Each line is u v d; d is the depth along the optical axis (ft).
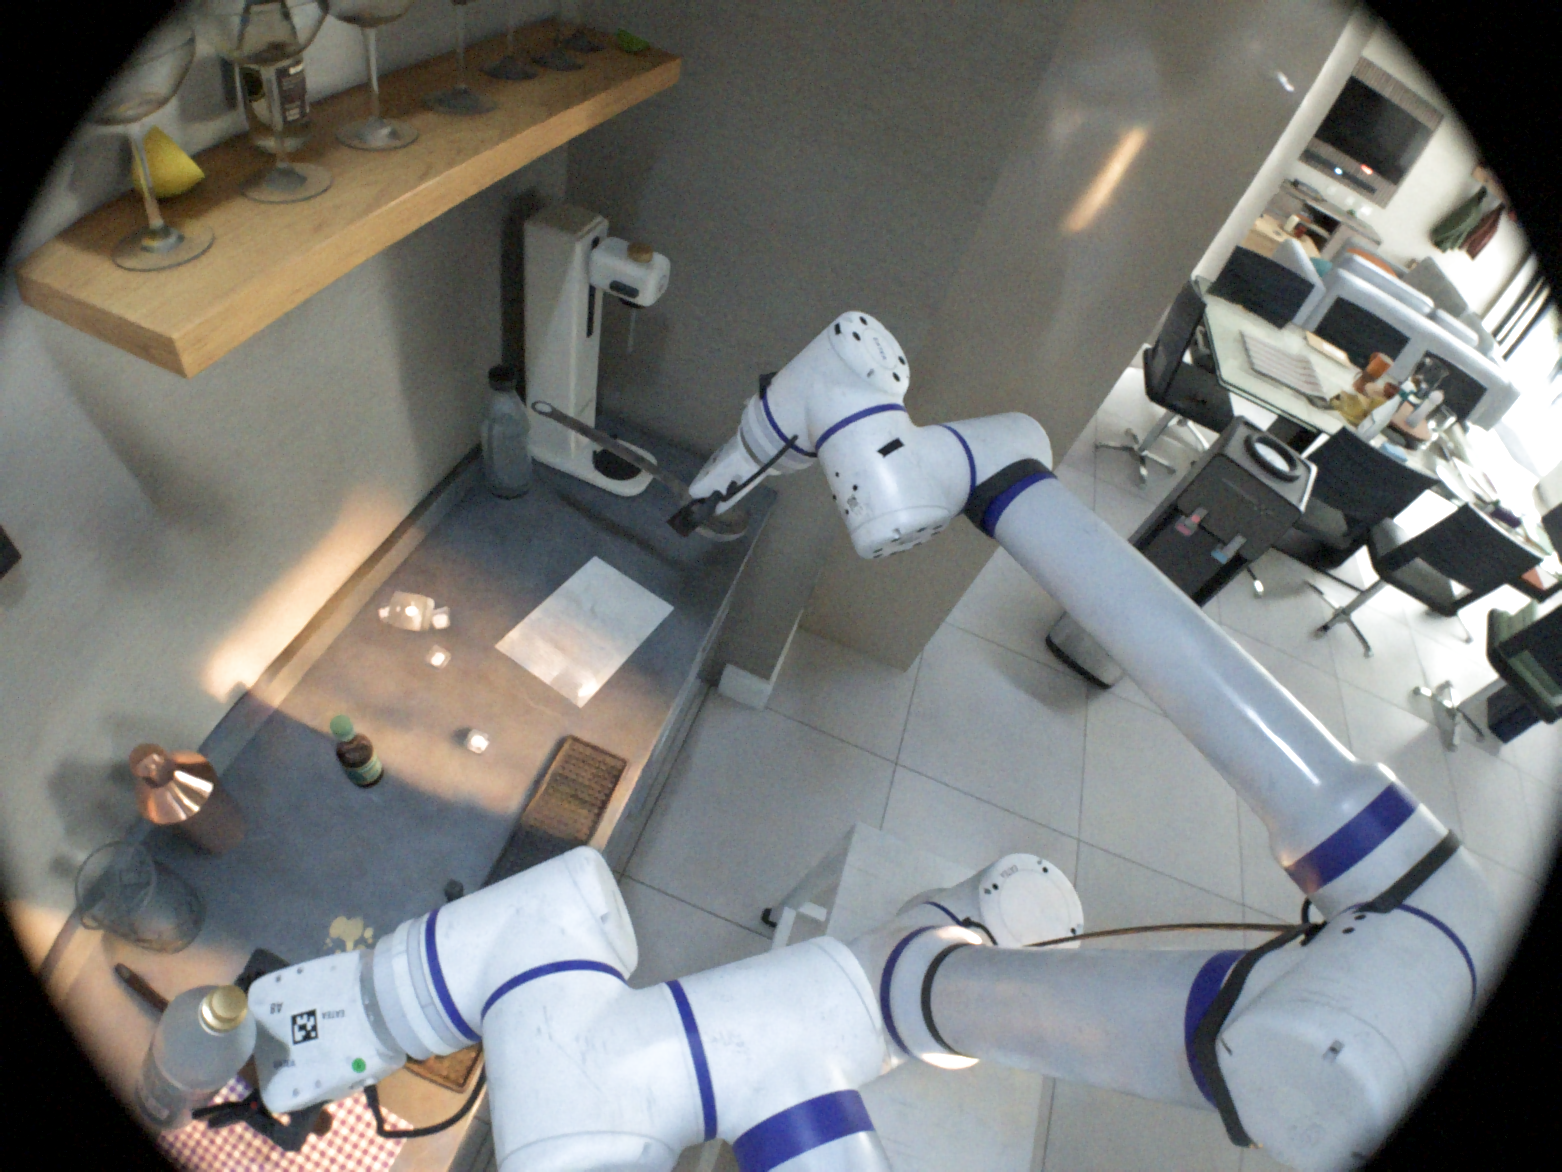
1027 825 6.904
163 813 2.261
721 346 4.283
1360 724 8.897
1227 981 1.466
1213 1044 1.349
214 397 2.217
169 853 2.631
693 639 3.865
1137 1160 5.210
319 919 2.654
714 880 5.925
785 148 3.362
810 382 2.332
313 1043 1.489
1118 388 12.602
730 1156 4.739
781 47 3.040
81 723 2.116
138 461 2.015
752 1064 1.354
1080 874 6.706
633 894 5.708
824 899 6.037
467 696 3.376
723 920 5.747
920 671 7.738
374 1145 2.249
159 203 1.584
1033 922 3.034
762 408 2.502
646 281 3.349
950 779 7.021
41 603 1.824
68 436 1.737
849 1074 1.407
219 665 2.733
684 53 3.176
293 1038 1.495
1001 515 2.323
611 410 4.928
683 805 6.251
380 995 1.488
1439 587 8.677
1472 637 10.711
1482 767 9.021
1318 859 1.573
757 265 3.845
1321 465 7.992
